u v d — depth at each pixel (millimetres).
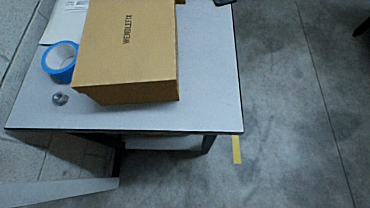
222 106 416
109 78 337
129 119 422
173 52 348
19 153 503
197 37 498
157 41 362
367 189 1006
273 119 1196
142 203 1068
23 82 487
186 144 1001
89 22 397
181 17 531
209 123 403
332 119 1165
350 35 1395
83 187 768
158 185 1098
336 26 1437
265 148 1130
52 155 617
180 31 511
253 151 1129
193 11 536
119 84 335
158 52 351
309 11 1517
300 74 1304
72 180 700
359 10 1479
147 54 351
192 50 483
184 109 421
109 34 379
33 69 501
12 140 483
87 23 396
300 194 1022
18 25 499
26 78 491
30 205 1113
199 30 507
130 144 1026
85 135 660
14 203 477
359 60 1309
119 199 1086
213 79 445
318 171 1059
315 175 1052
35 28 552
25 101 463
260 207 1013
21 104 461
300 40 1414
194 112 416
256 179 1069
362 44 1357
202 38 495
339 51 1350
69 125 428
